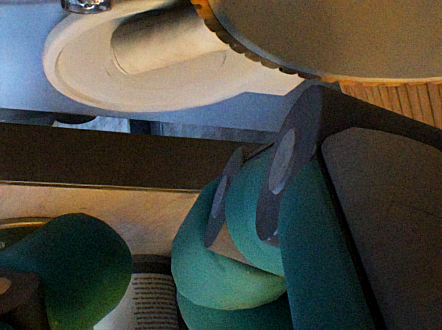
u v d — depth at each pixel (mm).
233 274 111
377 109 75
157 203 529
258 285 111
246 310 118
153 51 305
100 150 499
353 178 59
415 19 149
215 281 115
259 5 130
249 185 91
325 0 145
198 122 457
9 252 130
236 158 110
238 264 110
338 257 53
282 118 463
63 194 491
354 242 52
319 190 63
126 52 312
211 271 114
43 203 506
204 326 121
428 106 311
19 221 530
